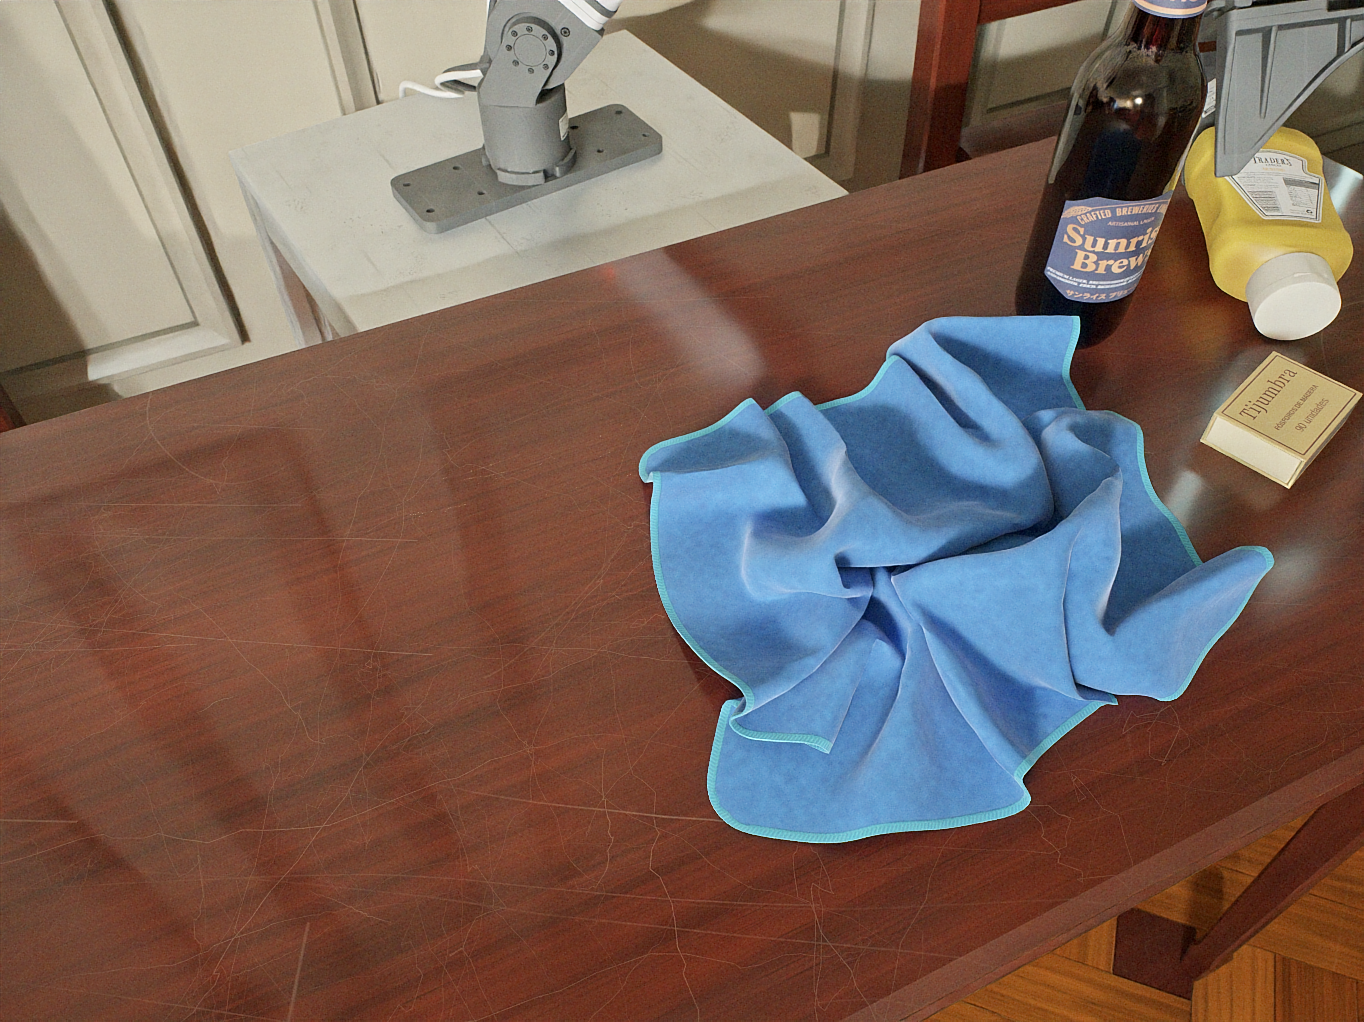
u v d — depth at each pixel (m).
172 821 0.410
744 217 0.773
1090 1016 1.058
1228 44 0.586
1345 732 0.433
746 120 0.861
